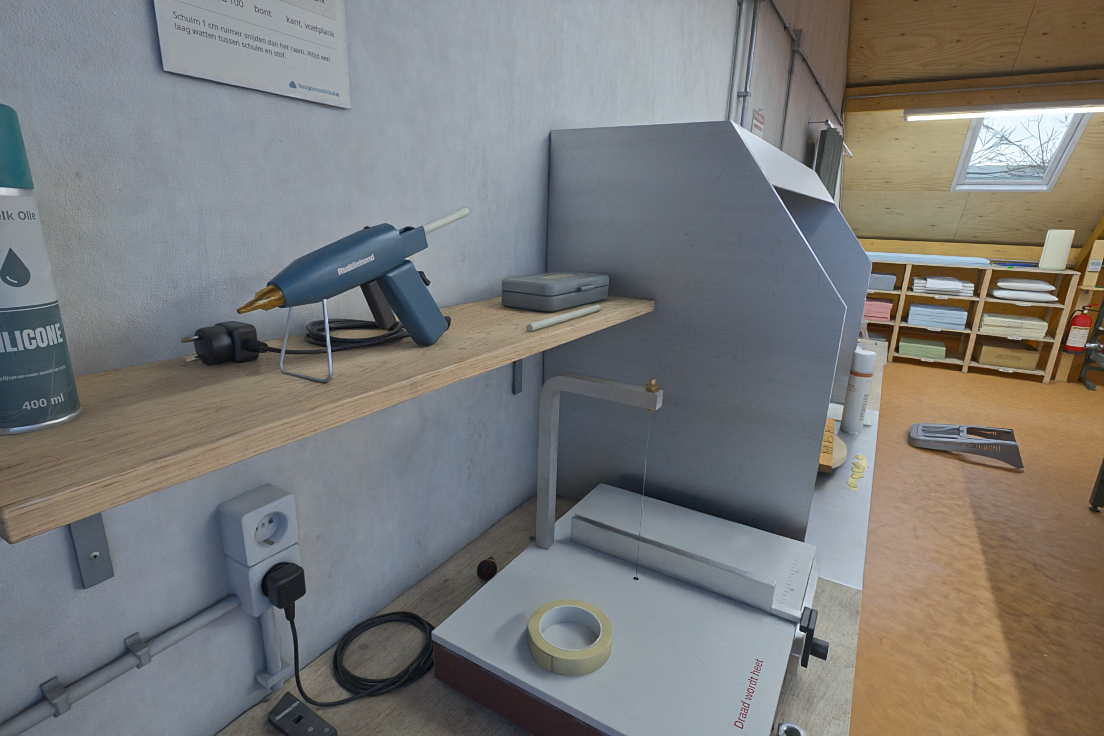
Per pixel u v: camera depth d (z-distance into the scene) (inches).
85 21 17.98
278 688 27.97
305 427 16.55
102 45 18.45
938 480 133.92
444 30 31.22
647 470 43.86
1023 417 179.63
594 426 45.52
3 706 19.15
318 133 25.67
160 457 13.35
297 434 16.35
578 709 24.14
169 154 20.65
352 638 31.87
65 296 18.72
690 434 41.31
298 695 28.36
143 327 20.87
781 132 115.05
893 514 117.76
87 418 15.58
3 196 13.36
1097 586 96.11
